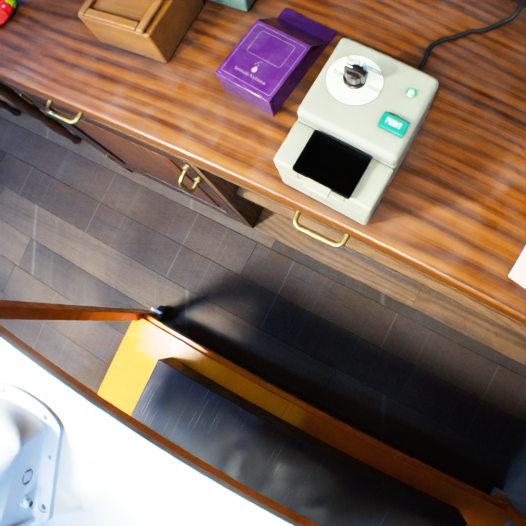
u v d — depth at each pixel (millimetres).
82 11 579
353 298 1439
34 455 542
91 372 1561
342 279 1451
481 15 568
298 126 500
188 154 617
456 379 1356
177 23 605
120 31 585
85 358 1570
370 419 1388
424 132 565
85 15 579
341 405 1408
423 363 1380
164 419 1171
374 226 563
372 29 592
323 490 1083
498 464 1301
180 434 1159
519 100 547
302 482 1094
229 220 1536
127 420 578
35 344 1612
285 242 1383
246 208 1244
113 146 1152
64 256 1629
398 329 1405
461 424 1337
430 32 578
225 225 1536
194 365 1277
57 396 575
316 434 1200
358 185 481
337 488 1078
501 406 1321
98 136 1100
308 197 581
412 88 461
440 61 571
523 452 1291
